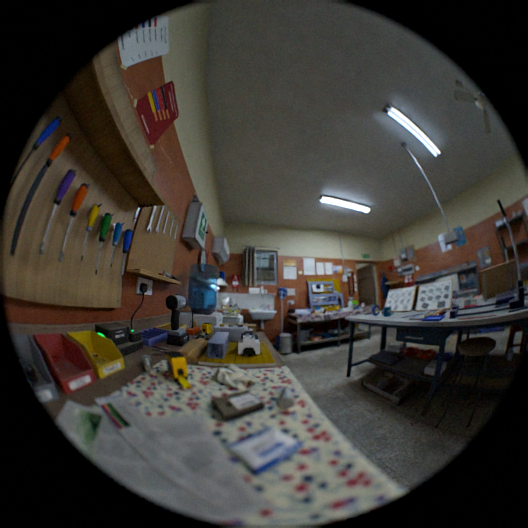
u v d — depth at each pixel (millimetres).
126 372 210
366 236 4310
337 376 1487
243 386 299
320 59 467
